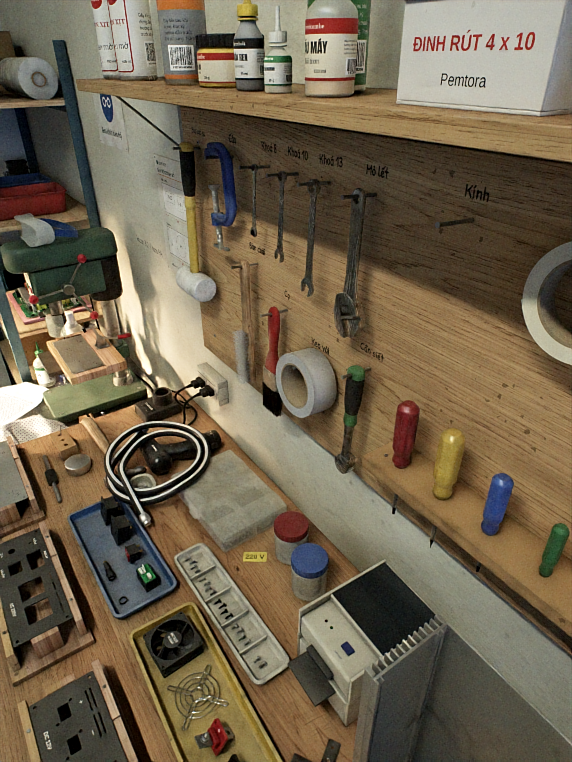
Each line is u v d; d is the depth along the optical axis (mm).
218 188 981
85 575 1077
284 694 874
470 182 564
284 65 561
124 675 903
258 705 859
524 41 345
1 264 2266
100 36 939
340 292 810
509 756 501
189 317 1456
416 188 627
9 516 1172
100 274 1640
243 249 1023
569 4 320
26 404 1839
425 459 757
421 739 635
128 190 1551
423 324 685
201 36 665
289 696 871
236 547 1136
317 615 863
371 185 686
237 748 804
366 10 535
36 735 774
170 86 739
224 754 798
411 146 614
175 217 1316
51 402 1797
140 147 1374
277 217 891
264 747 803
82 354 1709
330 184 753
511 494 650
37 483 1311
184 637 939
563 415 557
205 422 1523
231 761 766
